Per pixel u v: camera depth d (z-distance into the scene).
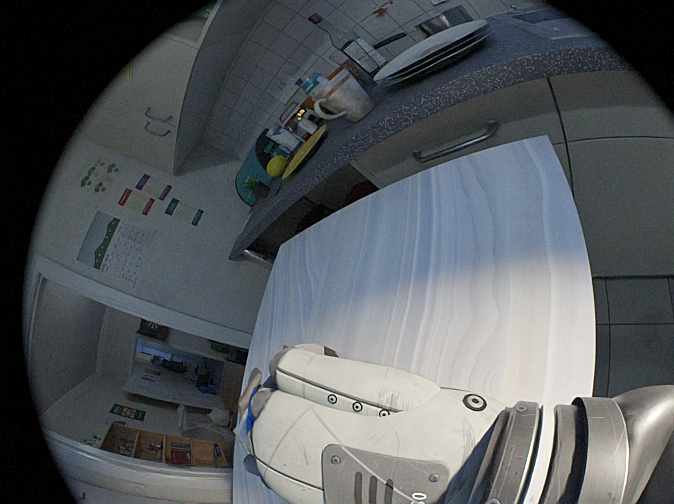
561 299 0.146
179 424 2.130
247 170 0.852
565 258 0.149
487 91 0.185
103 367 2.079
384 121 0.279
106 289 0.543
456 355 0.198
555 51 0.082
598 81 0.093
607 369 0.559
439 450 0.057
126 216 0.590
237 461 0.490
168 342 3.230
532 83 0.160
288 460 0.068
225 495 0.902
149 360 4.627
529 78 0.139
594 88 0.108
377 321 0.277
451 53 0.183
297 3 0.202
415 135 0.329
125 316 2.535
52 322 0.637
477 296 0.200
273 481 0.072
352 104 0.299
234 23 0.176
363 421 0.068
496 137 0.284
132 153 0.482
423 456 0.057
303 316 0.409
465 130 0.292
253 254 1.061
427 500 0.052
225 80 0.478
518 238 0.184
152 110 0.318
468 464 0.054
